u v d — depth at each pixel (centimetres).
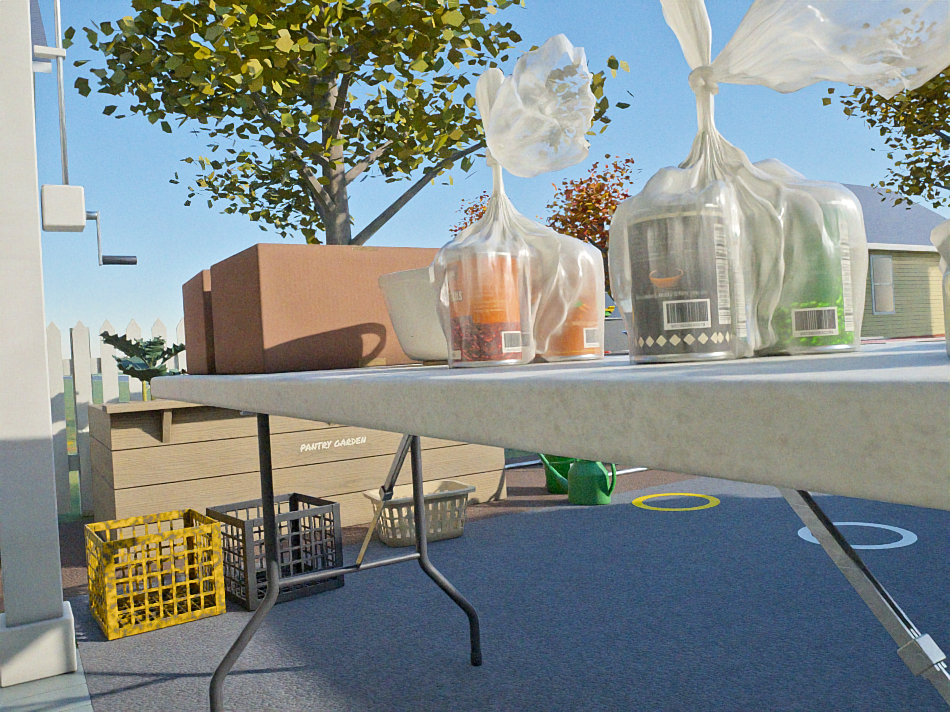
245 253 121.0
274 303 117.4
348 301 123.9
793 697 158.1
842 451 27.5
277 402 85.7
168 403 296.4
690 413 33.6
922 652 62.2
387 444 355.0
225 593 248.0
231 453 318.1
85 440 399.3
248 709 167.2
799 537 281.9
